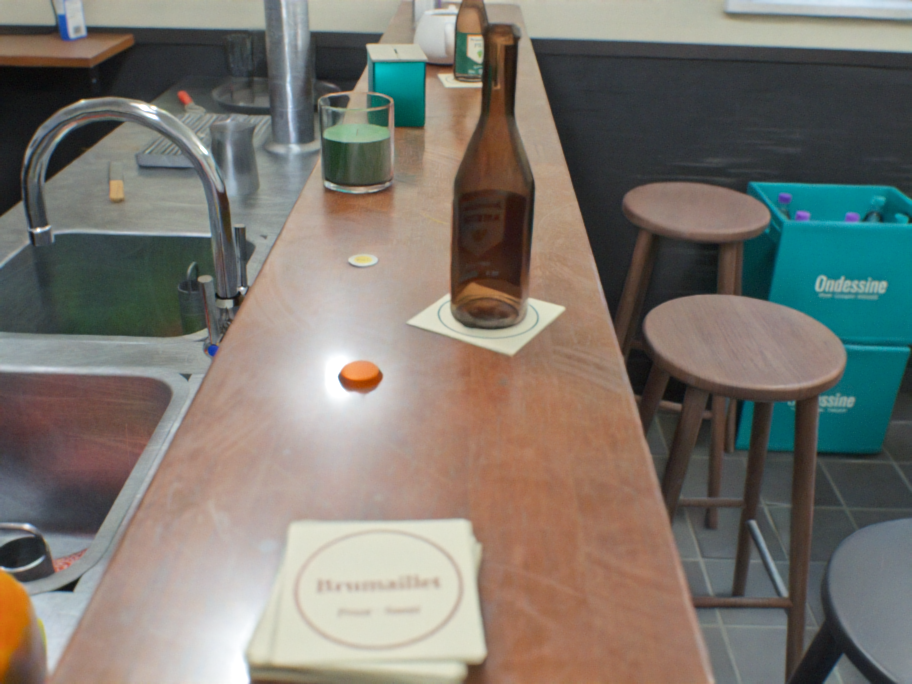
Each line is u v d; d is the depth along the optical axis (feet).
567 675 1.326
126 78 7.800
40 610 2.285
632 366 9.014
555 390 2.037
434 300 2.432
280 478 1.726
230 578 1.485
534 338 2.255
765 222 6.459
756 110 7.815
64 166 8.183
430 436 1.864
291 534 1.518
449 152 3.644
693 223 6.375
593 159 8.053
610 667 1.341
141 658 1.331
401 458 1.794
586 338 2.262
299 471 1.747
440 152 3.641
